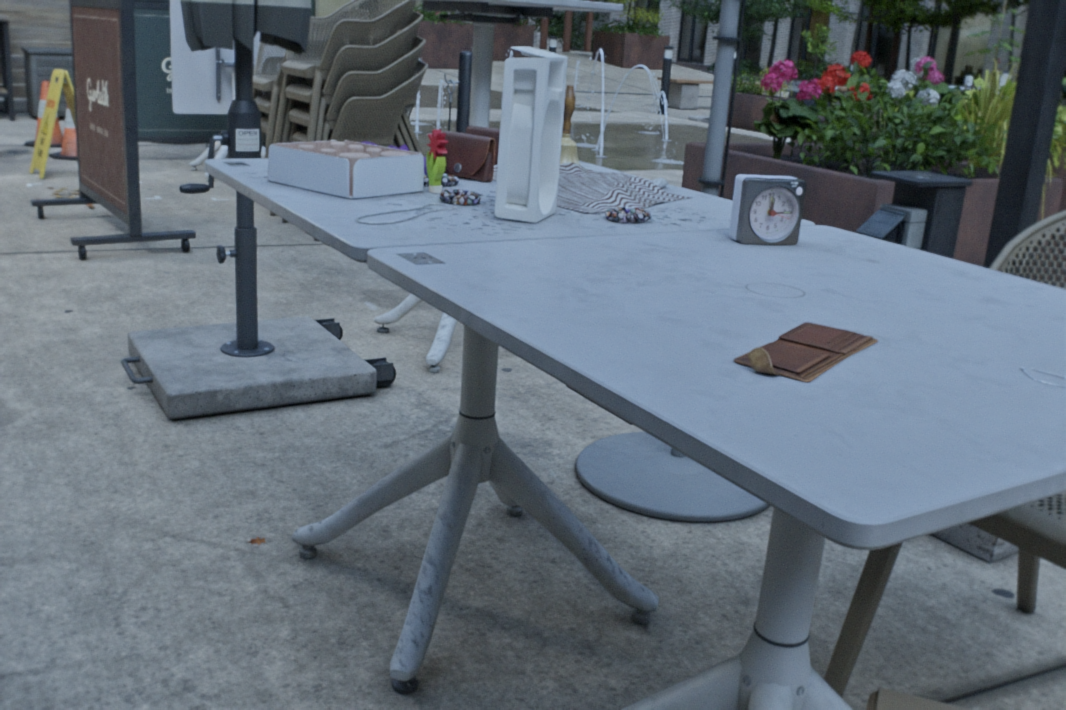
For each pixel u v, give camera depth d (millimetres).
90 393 2702
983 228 2929
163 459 2342
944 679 1708
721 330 950
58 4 9116
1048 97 2104
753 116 11330
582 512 2231
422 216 1400
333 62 4459
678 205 1640
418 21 4606
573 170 1903
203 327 3049
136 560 1907
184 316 3430
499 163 1380
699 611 1873
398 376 2997
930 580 2034
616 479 2339
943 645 1809
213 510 2122
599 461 2433
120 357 2993
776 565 1139
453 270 1108
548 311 973
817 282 1172
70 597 1770
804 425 727
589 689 1628
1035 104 2110
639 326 945
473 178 1744
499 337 918
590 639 1764
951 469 666
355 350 3203
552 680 1645
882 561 1528
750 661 1182
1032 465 681
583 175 1890
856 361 885
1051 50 2066
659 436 730
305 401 2717
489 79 3063
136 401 2671
